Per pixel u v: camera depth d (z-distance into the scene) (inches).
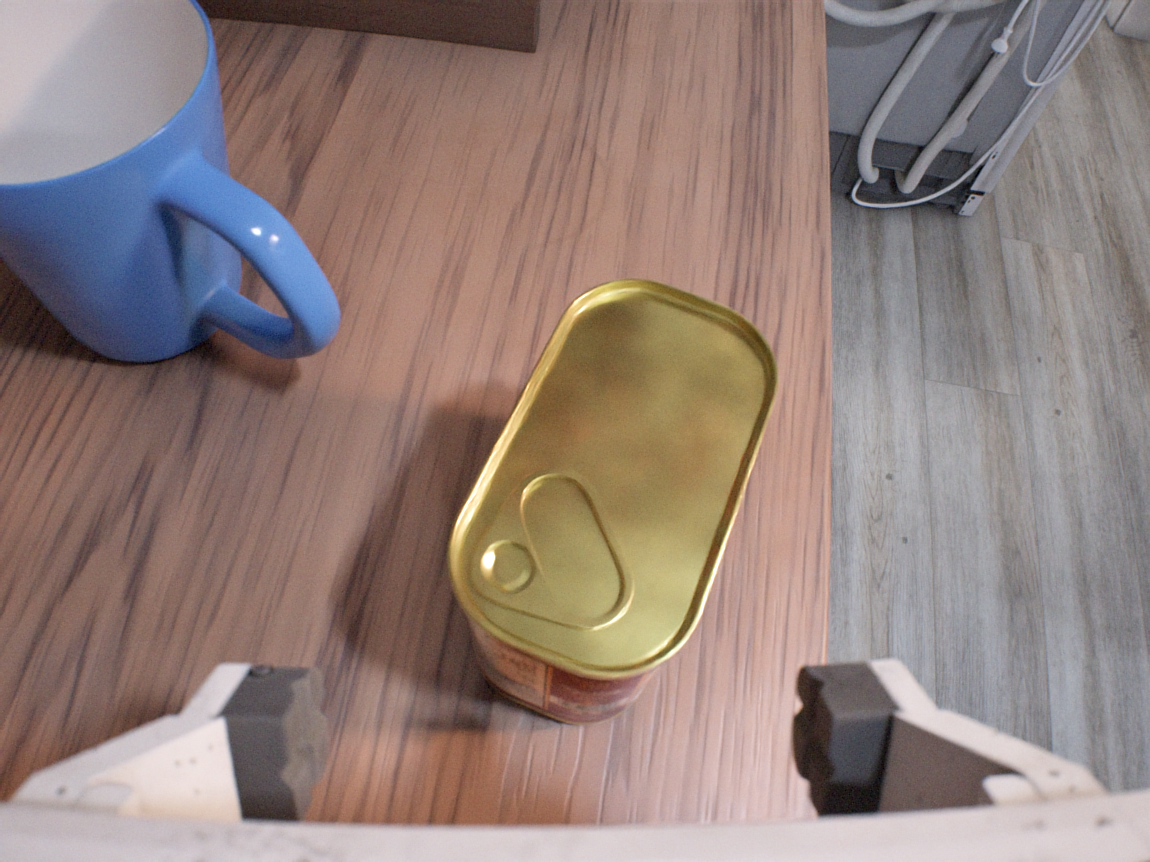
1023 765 3.65
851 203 62.88
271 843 2.75
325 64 14.66
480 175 13.63
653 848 2.78
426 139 13.93
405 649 10.07
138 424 11.16
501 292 12.57
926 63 51.45
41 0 9.02
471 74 14.75
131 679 9.62
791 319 12.72
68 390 11.32
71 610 9.93
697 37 15.67
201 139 8.78
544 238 13.10
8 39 9.08
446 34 14.95
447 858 2.70
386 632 10.15
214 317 10.92
